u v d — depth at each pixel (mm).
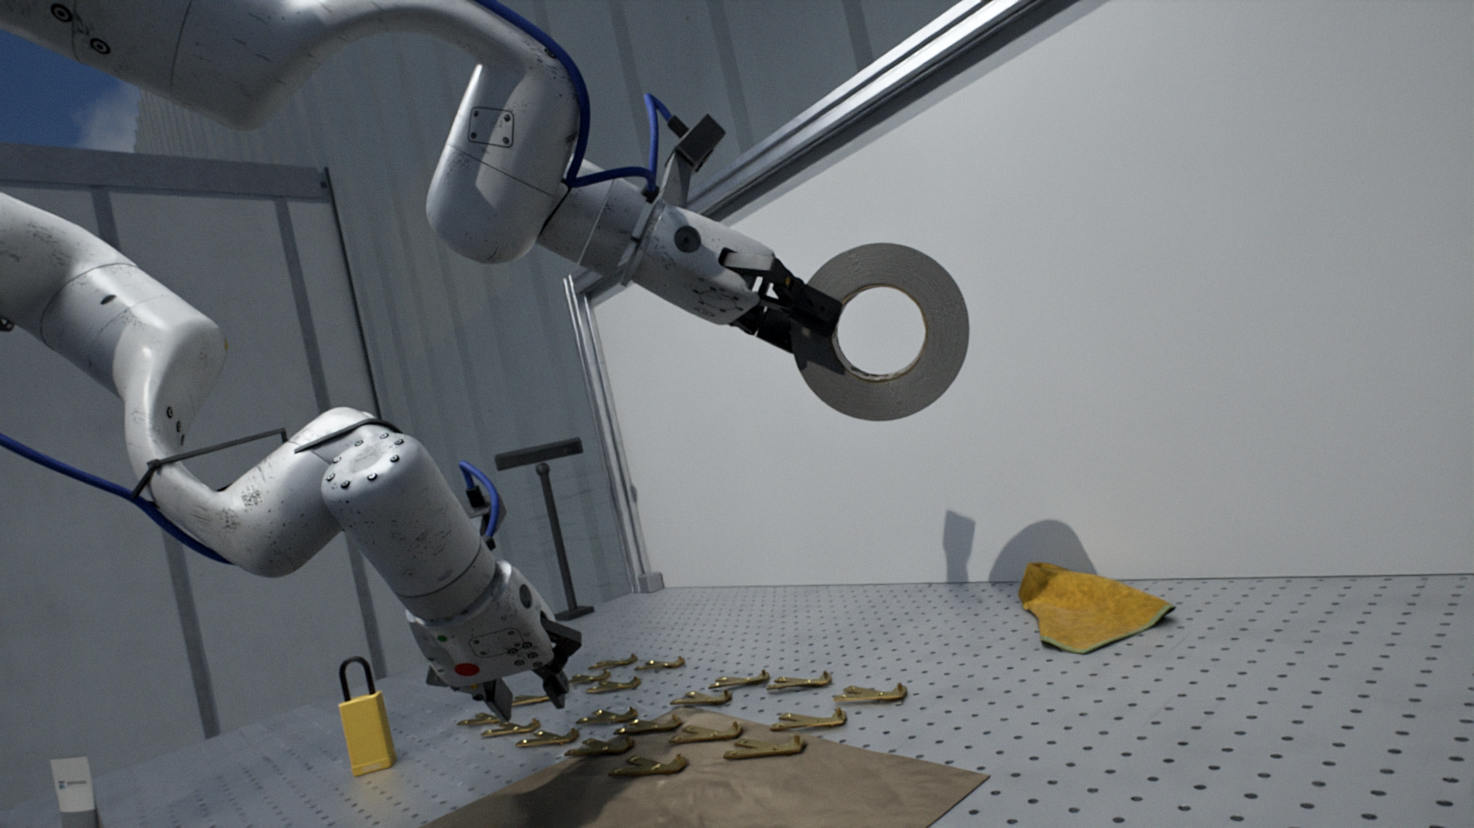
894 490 1100
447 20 431
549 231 567
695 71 1592
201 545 546
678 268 576
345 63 3095
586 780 634
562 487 2292
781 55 1416
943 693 651
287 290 3242
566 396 2177
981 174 926
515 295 2326
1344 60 660
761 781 557
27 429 2637
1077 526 904
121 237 2895
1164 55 761
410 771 764
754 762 593
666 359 1463
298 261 3288
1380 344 672
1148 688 568
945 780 496
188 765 994
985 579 1009
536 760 713
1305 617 638
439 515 539
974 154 928
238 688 2911
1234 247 742
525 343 2325
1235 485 773
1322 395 708
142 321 544
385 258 3098
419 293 2871
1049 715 560
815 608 1084
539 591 2516
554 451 1490
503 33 446
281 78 411
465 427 2760
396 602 3329
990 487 983
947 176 960
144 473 514
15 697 2514
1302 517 735
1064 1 824
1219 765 442
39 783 2519
